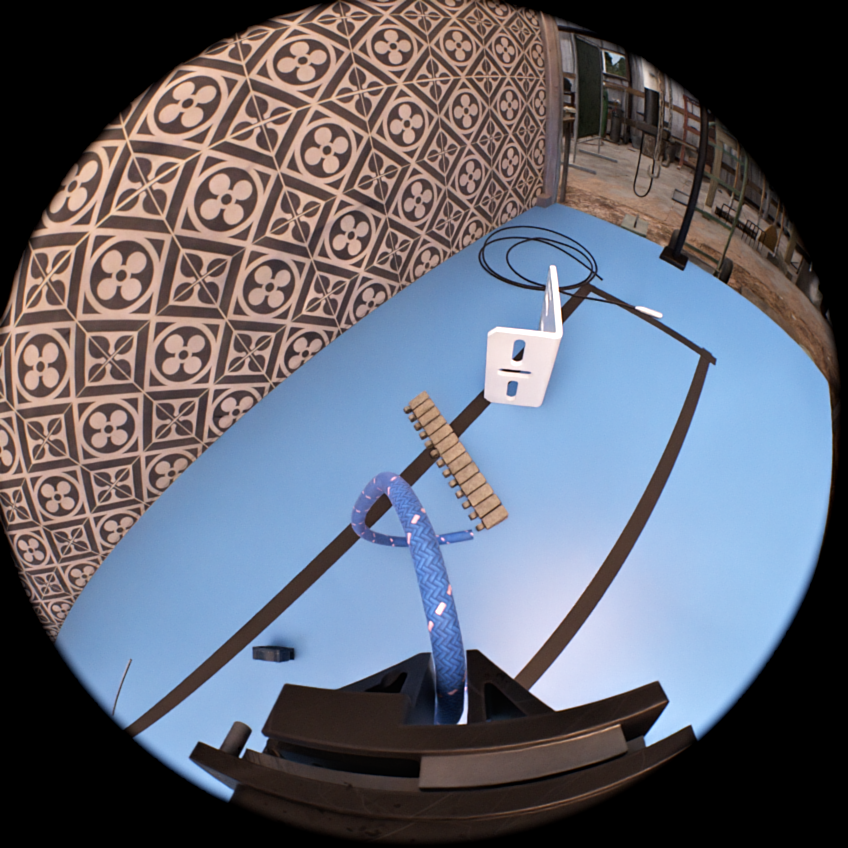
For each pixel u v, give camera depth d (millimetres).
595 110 2400
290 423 428
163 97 132
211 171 233
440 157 419
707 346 408
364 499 191
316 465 390
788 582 200
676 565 269
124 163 156
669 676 207
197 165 218
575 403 388
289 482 382
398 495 128
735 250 1859
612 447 352
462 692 91
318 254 392
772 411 329
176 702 238
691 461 324
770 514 260
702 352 403
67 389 226
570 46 2692
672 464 327
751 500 279
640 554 285
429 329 484
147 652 273
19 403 171
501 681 82
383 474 155
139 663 262
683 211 2218
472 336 467
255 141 243
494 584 297
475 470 343
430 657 97
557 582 288
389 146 354
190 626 295
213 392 389
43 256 135
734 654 188
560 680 236
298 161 292
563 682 235
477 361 441
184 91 144
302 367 479
